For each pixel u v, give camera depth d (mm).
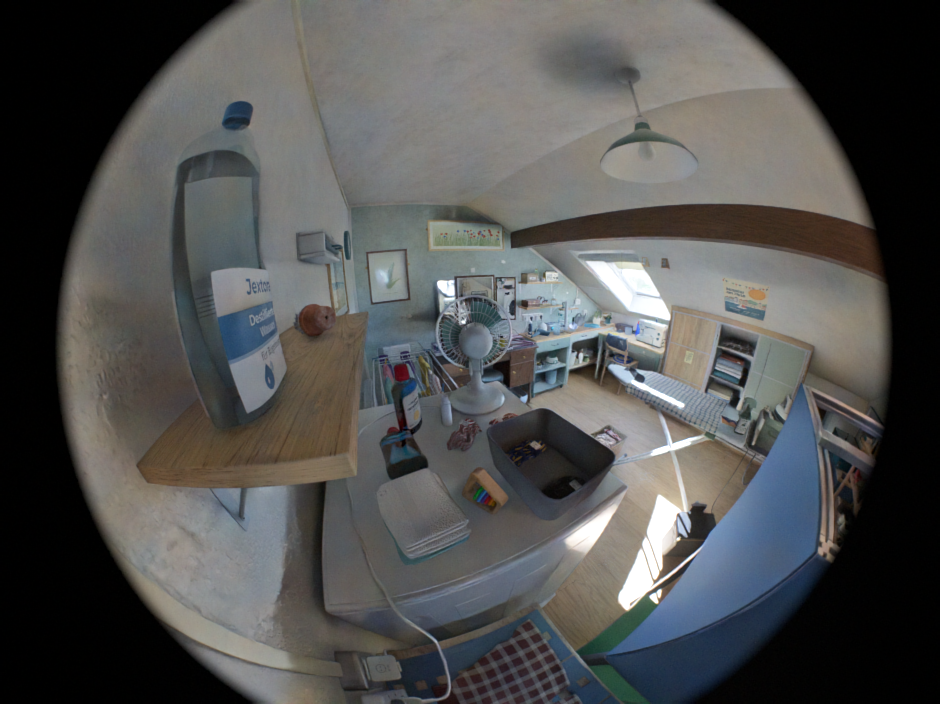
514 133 936
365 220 1978
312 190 678
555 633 254
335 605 168
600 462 391
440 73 479
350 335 376
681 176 476
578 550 396
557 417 504
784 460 165
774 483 163
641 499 1321
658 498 1275
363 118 679
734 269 958
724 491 1043
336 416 150
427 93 591
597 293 3128
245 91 113
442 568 258
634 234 1260
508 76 501
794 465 116
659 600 553
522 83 536
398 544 258
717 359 1659
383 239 2109
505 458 396
